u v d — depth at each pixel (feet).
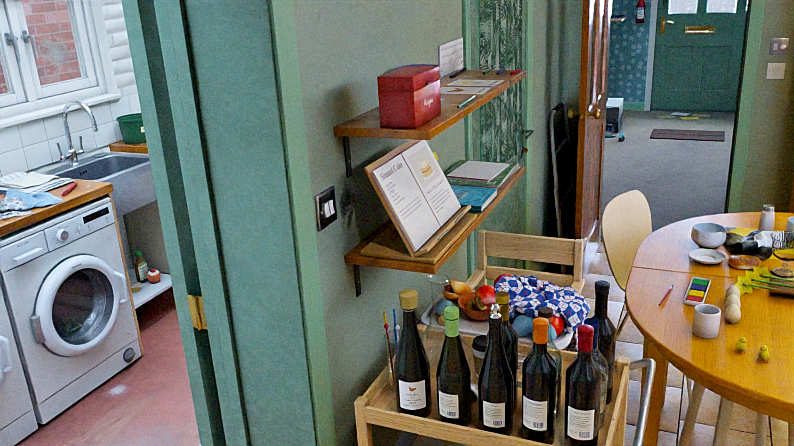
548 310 5.305
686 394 9.901
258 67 4.757
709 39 25.603
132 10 5.014
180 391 10.663
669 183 18.749
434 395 5.925
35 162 11.737
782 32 12.468
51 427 9.979
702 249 8.378
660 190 18.250
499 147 9.781
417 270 5.651
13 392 9.455
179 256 5.647
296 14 4.904
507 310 5.415
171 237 5.609
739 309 6.782
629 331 11.615
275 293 5.373
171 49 4.994
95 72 13.085
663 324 6.897
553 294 6.639
